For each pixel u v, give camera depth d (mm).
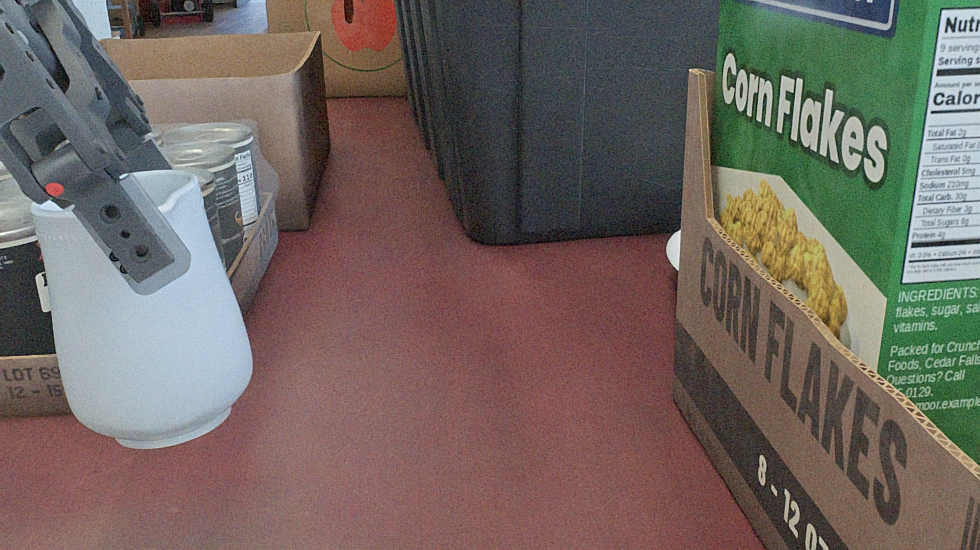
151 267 313
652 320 683
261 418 562
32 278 552
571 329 672
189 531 459
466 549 442
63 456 527
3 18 270
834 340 353
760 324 420
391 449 526
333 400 581
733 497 476
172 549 447
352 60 1530
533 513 467
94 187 297
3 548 450
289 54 1159
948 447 280
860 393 330
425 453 521
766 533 430
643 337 657
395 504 477
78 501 485
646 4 764
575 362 622
